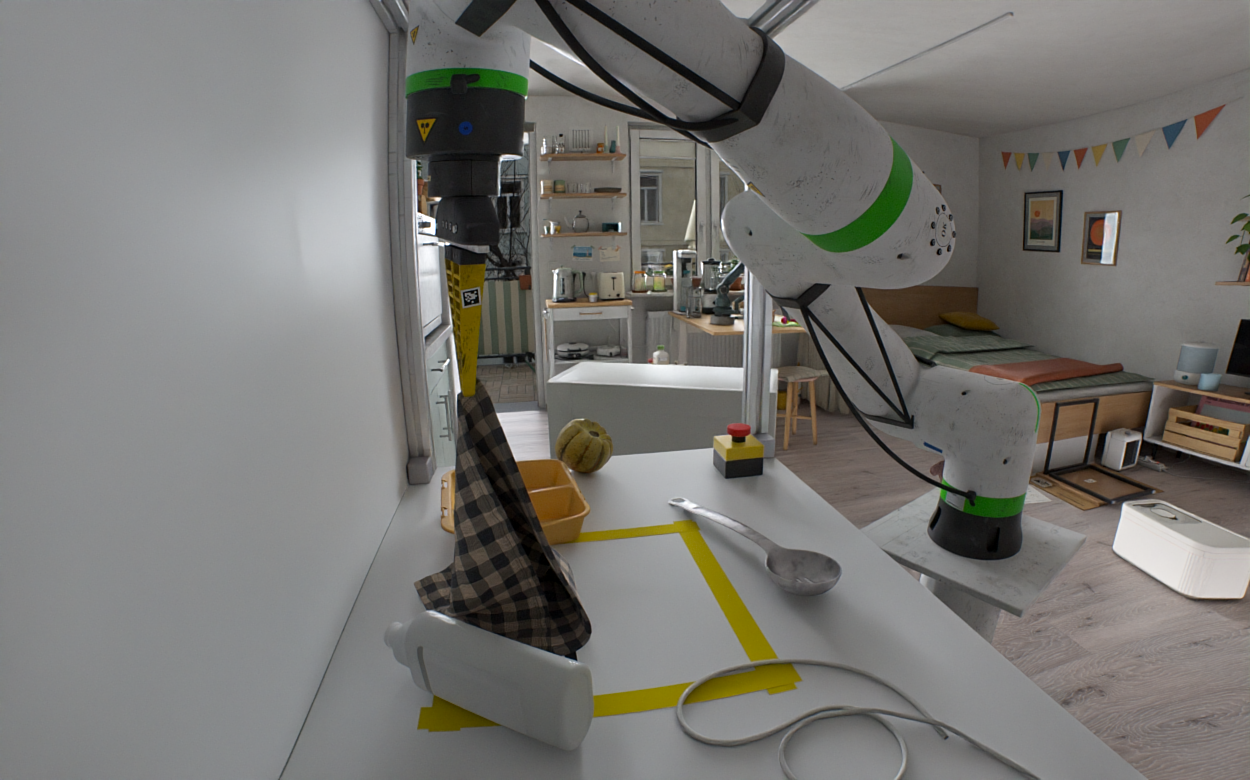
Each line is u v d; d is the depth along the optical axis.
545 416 4.225
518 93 0.423
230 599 0.325
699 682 0.470
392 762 0.371
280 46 0.414
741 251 0.673
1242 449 2.439
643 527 0.779
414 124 0.405
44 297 0.199
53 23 0.211
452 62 0.379
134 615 0.235
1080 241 3.608
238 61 0.348
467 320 0.473
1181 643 1.447
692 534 0.757
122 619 0.227
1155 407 2.829
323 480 0.535
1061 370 2.867
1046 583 0.645
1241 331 2.535
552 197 3.907
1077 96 3.014
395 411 0.871
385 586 0.620
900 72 3.017
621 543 0.737
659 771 0.377
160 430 0.270
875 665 0.477
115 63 0.238
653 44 0.328
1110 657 1.411
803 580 0.629
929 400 0.785
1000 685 0.425
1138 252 3.158
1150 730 1.173
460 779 0.362
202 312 0.320
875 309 4.634
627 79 0.361
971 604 0.746
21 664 0.184
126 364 0.244
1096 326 3.542
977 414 0.716
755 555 0.696
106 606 0.219
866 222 0.448
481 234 0.411
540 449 3.522
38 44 0.204
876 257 0.484
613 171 4.049
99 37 0.230
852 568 0.651
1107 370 2.989
